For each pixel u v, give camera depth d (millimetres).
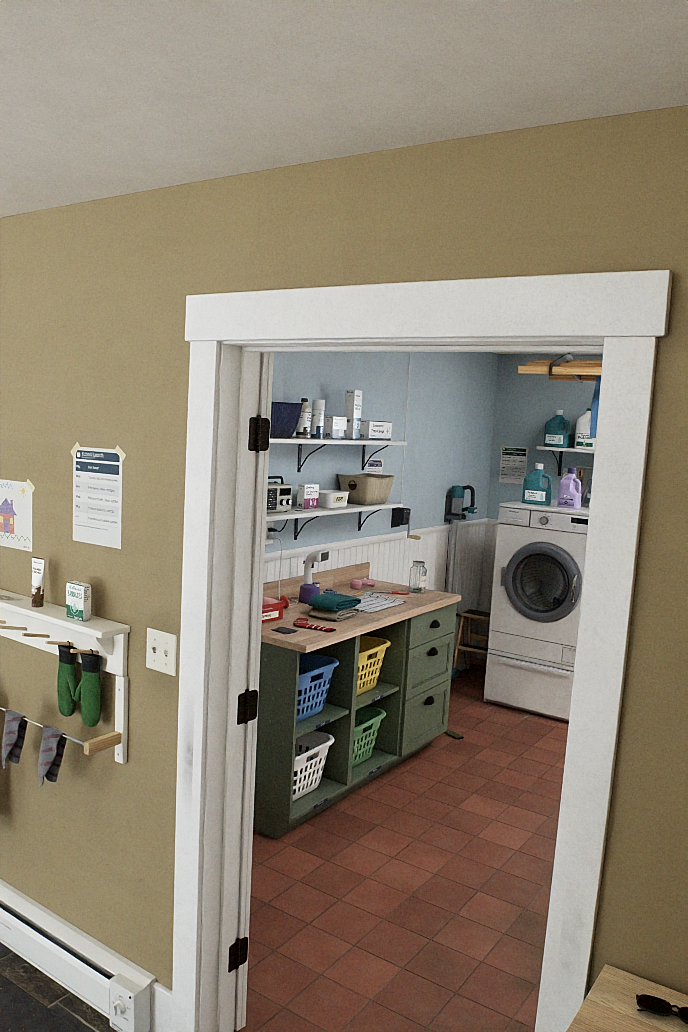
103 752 2386
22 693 2602
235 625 2155
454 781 4256
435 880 3298
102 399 2281
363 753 4129
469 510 5640
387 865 3395
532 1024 2488
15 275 2479
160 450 2161
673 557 1440
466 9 1104
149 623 2231
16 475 2539
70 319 2340
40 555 2495
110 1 1129
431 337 1665
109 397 2264
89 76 1398
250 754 2283
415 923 2996
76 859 2503
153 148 1782
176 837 2205
